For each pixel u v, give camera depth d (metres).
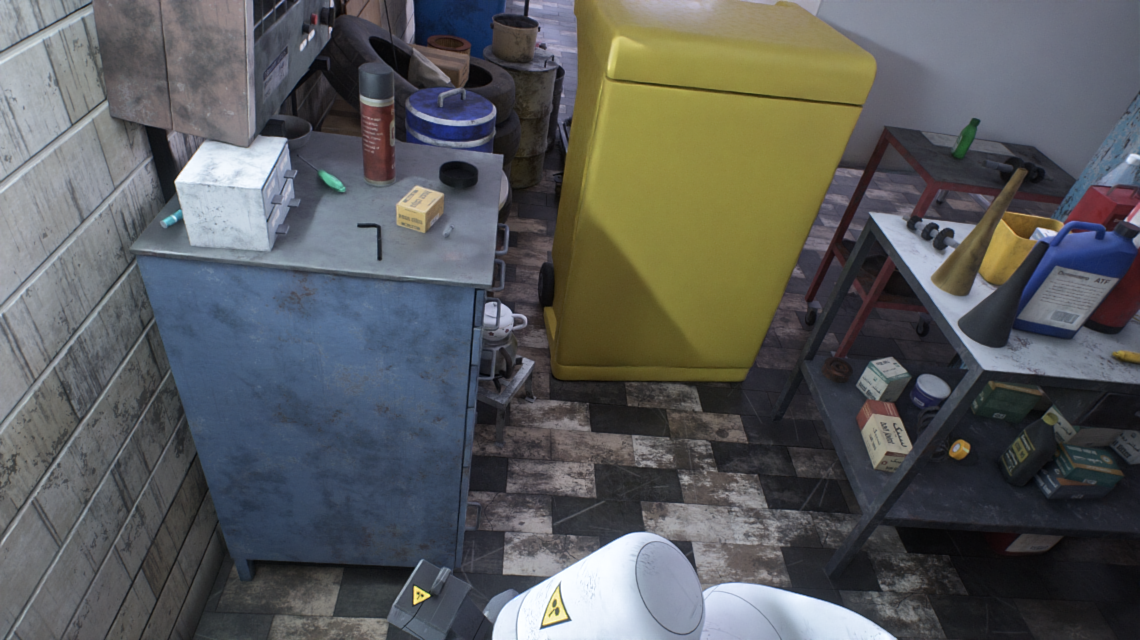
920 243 1.978
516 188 3.741
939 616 2.094
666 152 2.061
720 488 2.348
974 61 2.555
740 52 1.909
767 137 2.078
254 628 1.757
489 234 1.333
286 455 1.507
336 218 1.294
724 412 2.640
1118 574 2.326
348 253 1.215
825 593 2.094
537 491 2.221
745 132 2.056
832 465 2.512
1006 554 2.304
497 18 3.391
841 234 2.906
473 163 1.549
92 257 1.136
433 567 0.487
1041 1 2.428
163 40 1.075
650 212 2.191
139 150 1.252
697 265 2.357
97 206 1.136
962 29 2.473
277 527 1.683
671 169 2.101
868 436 2.136
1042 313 1.654
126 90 1.121
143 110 1.144
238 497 1.599
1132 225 1.544
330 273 1.180
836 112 2.057
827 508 2.353
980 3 2.417
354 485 1.586
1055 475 2.073
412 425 1.459
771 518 2.283
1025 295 1.642
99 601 1.257
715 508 2.279
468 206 1.401
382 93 1.282
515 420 2.443
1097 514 2.071
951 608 2.122
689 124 2.013
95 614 1.247
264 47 1.175
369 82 1.265
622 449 2.415
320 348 1.307
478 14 3.881
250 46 1.097
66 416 1.104
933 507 1.991
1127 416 1.683
